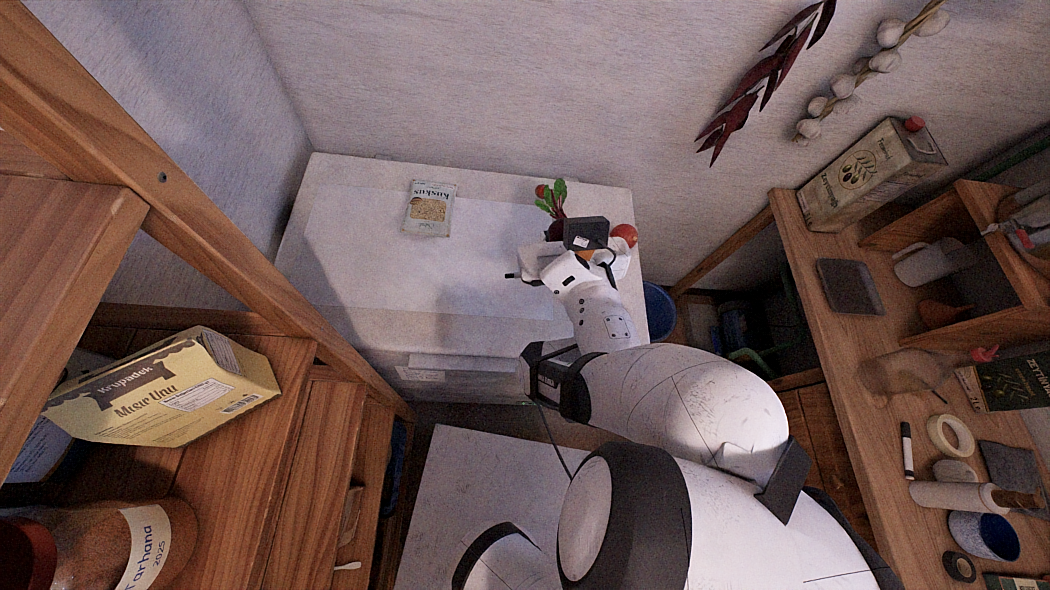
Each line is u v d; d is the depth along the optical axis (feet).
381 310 2.868
